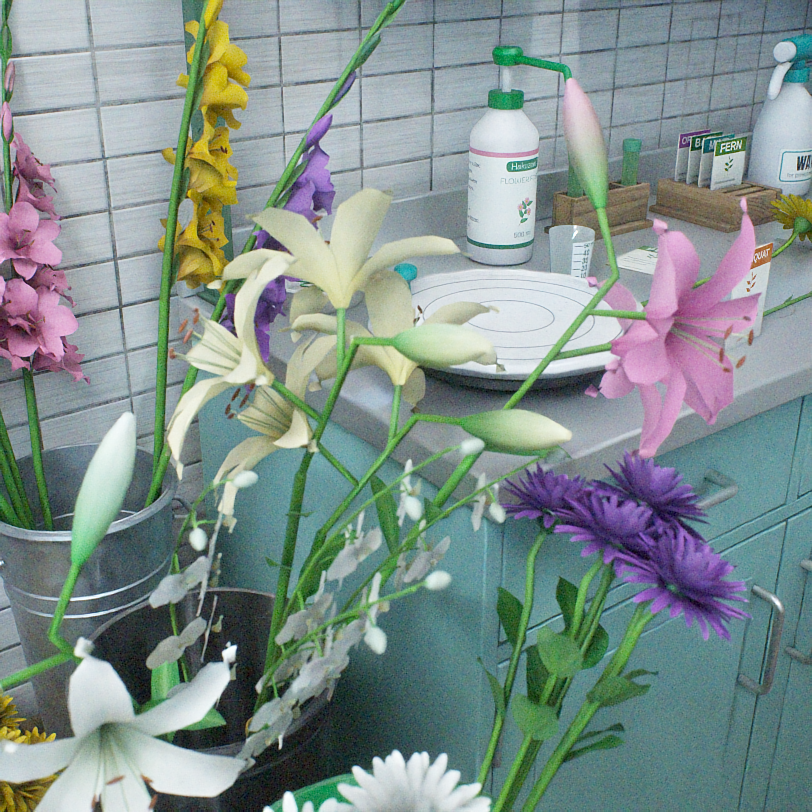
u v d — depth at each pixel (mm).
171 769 614
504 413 673
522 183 1189
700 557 639
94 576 955
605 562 648
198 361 676
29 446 1123
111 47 1036
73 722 558
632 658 1003
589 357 886
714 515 1011
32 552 939
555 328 954
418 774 553
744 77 1607
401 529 918
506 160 1174
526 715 697
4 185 1020
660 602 631
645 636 1004
